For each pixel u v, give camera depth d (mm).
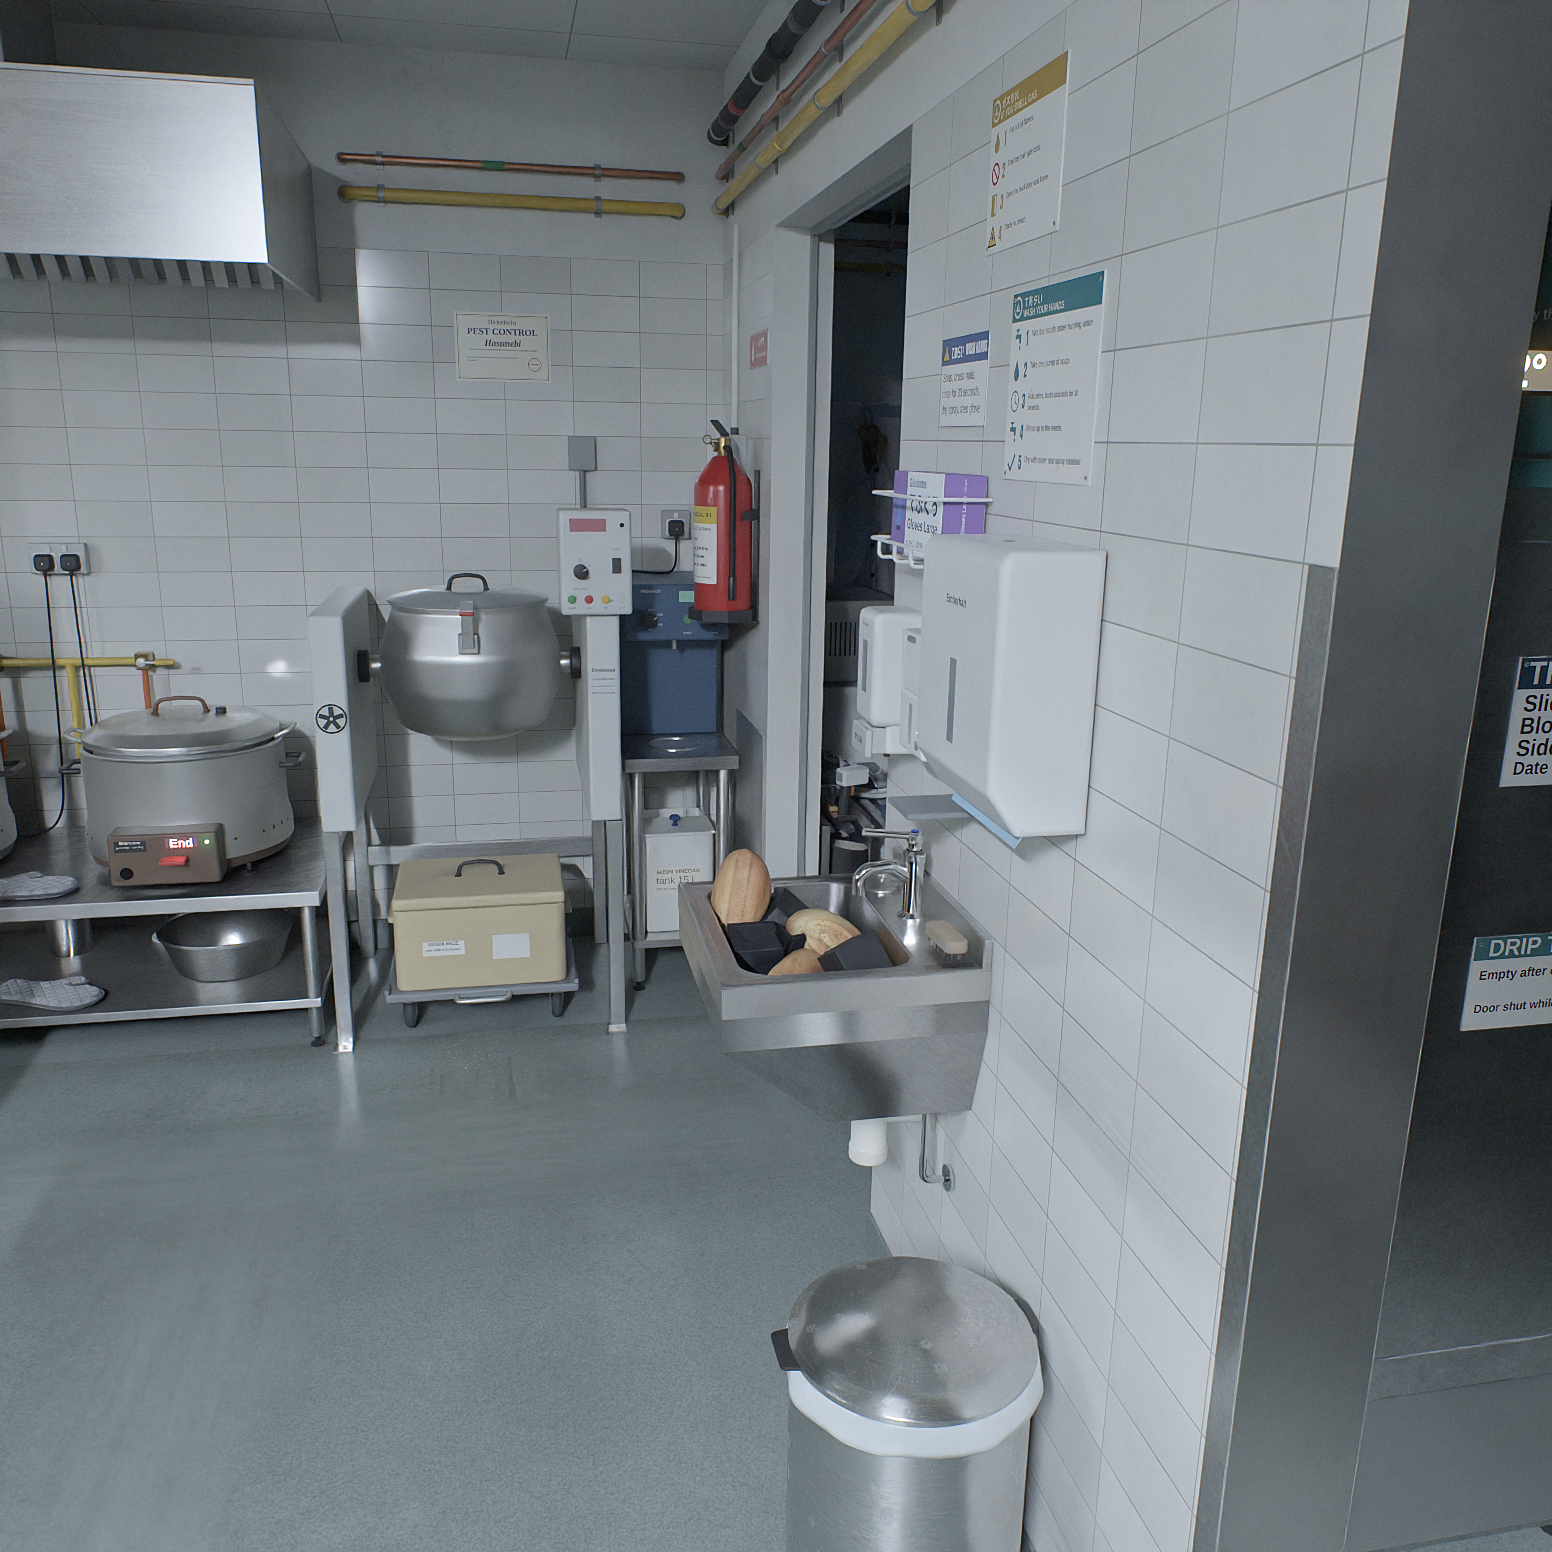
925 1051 1924
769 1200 2824
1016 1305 1722
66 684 3786
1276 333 1158
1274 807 1188
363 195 3583
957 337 1942
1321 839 1147
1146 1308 1469
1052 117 1589
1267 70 1157
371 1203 2789
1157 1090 1425
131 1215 2732
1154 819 1409
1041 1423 1783
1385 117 1008
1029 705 1509
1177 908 1368
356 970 3998
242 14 3299
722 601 3456
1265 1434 1310
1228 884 1269
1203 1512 1356
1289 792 1161
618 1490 2039
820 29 2667
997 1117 1905
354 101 3565
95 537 3704
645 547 4028
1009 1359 1605
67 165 2696
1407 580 1100
